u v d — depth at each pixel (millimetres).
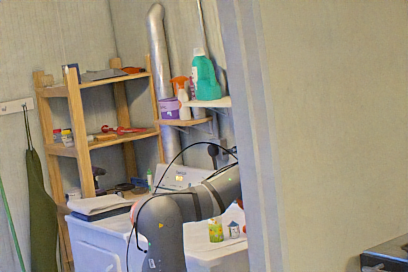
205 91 3949
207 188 2962
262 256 1734
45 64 4882
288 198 1681
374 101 1768
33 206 4871
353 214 1768
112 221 4106
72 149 4526
